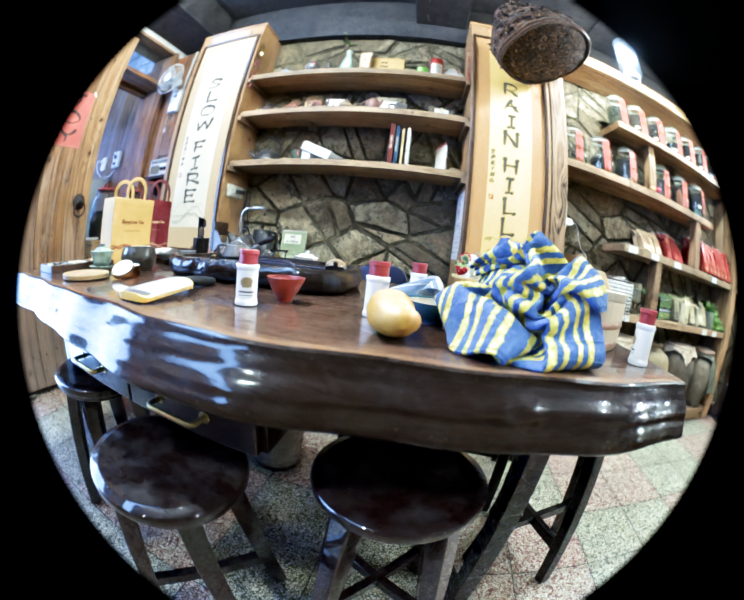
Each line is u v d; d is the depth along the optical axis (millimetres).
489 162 1442
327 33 1613
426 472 498
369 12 1555
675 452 1134
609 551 630
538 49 954
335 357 366
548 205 1450
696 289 1631
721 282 1313
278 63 1732
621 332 1765
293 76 1516
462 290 480
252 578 586
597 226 1705
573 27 780
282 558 696
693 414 1471
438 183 1714
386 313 427
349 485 445
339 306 641
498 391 342
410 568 699
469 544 818
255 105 1694
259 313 500
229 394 330
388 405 343
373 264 553
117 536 509
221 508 342
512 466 486
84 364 462
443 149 1625
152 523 265
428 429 331
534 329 399
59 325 396
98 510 560
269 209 1889
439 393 346
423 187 1794
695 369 1478
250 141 1776
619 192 1521
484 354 420
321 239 1894
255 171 1773
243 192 1761
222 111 1527
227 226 1722
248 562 528
